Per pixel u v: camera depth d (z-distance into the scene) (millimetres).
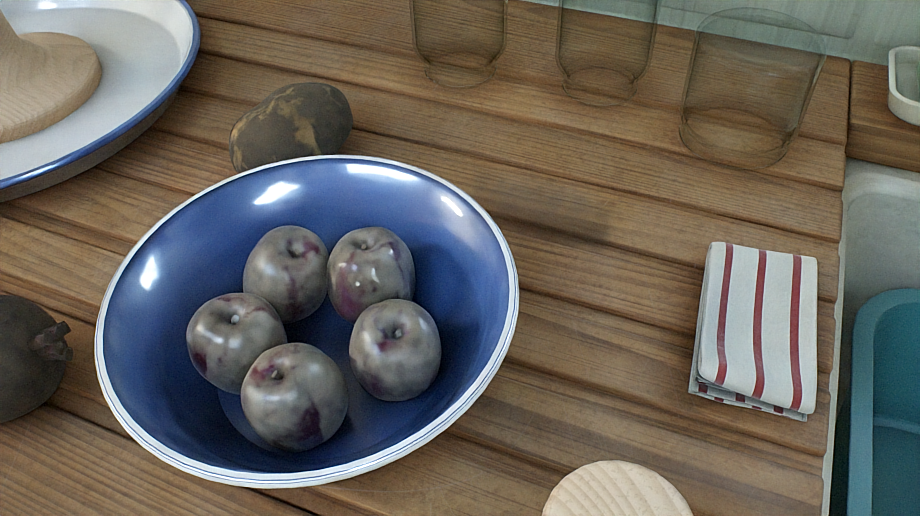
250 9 701
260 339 370
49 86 581
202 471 302
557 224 489
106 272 470
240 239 438
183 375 390
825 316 430
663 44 637
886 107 568
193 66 635
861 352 536
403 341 363
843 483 541
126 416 321
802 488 357
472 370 360
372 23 675
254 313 374
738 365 381
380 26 671
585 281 454
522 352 419
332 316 435
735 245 447
